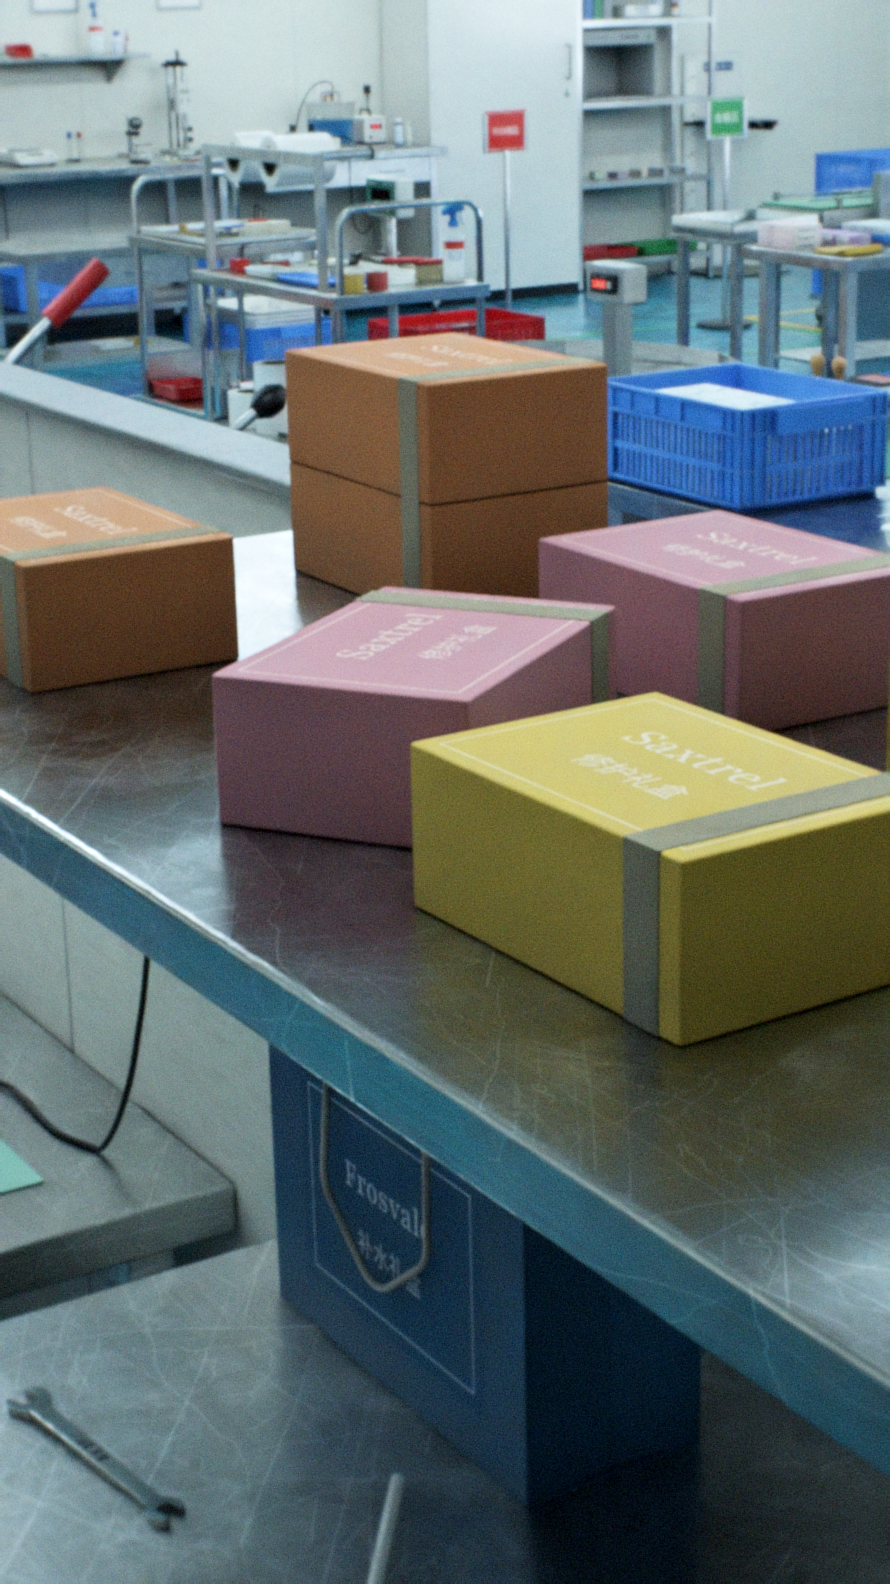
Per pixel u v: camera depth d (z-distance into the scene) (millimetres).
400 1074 679
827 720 968
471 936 760
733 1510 1166
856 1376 529
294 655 869
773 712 953
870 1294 551
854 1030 687
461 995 717
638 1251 593
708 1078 660
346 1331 1301
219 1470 1206
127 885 817
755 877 678
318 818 847
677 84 13719
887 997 709
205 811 879
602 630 915
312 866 823
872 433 4191
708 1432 1229
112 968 2008
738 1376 1277
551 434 1129
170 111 12087
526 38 12611
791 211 8282
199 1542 1151
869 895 703
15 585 1021
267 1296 1364
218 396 8522
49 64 11836
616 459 4418
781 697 953
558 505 1140
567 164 12921
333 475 1180
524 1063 671
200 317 8319
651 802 709
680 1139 626
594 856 696
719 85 13837
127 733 971
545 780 730
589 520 1151
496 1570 1126
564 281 13088
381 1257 1251
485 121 10918
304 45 12498
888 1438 523
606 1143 625
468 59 12468
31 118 11854
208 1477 1201
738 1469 1198
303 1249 1328
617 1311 1176
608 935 697
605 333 4831
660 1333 1190
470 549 1122
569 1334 1160
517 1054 677
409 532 1125
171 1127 1964
